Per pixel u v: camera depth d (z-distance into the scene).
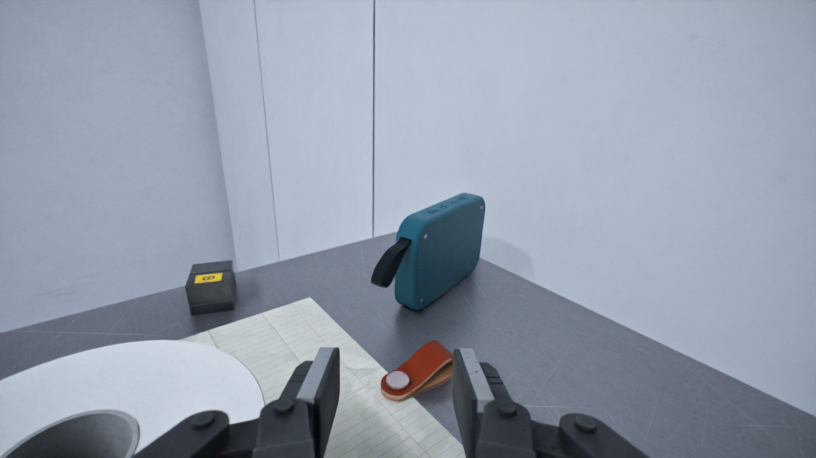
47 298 1.587
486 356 0.350
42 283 1.561
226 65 1.405
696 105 0.359
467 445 0.116
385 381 0.308
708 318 0.387
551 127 0.475
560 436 0.098
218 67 1.486
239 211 1.688
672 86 0.370
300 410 0.102
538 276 0.536
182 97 1.652
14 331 0.359
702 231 0.376
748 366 0.370
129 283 1.754
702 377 0.335
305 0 0.871
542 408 0.297
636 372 0.338
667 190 0.392
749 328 0.363
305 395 0.111
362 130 0.802
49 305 1.598
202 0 1.466
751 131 0.333
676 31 0.359
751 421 0.293
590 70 0.426
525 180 0.520
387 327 0.385
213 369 0.177
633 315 0.445
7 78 1.324
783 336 0.345
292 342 0.358
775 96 0.317
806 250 0.322
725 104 0.343
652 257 0.416
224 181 1.866
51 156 1.456
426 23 0.600
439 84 0.606
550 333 0.386
